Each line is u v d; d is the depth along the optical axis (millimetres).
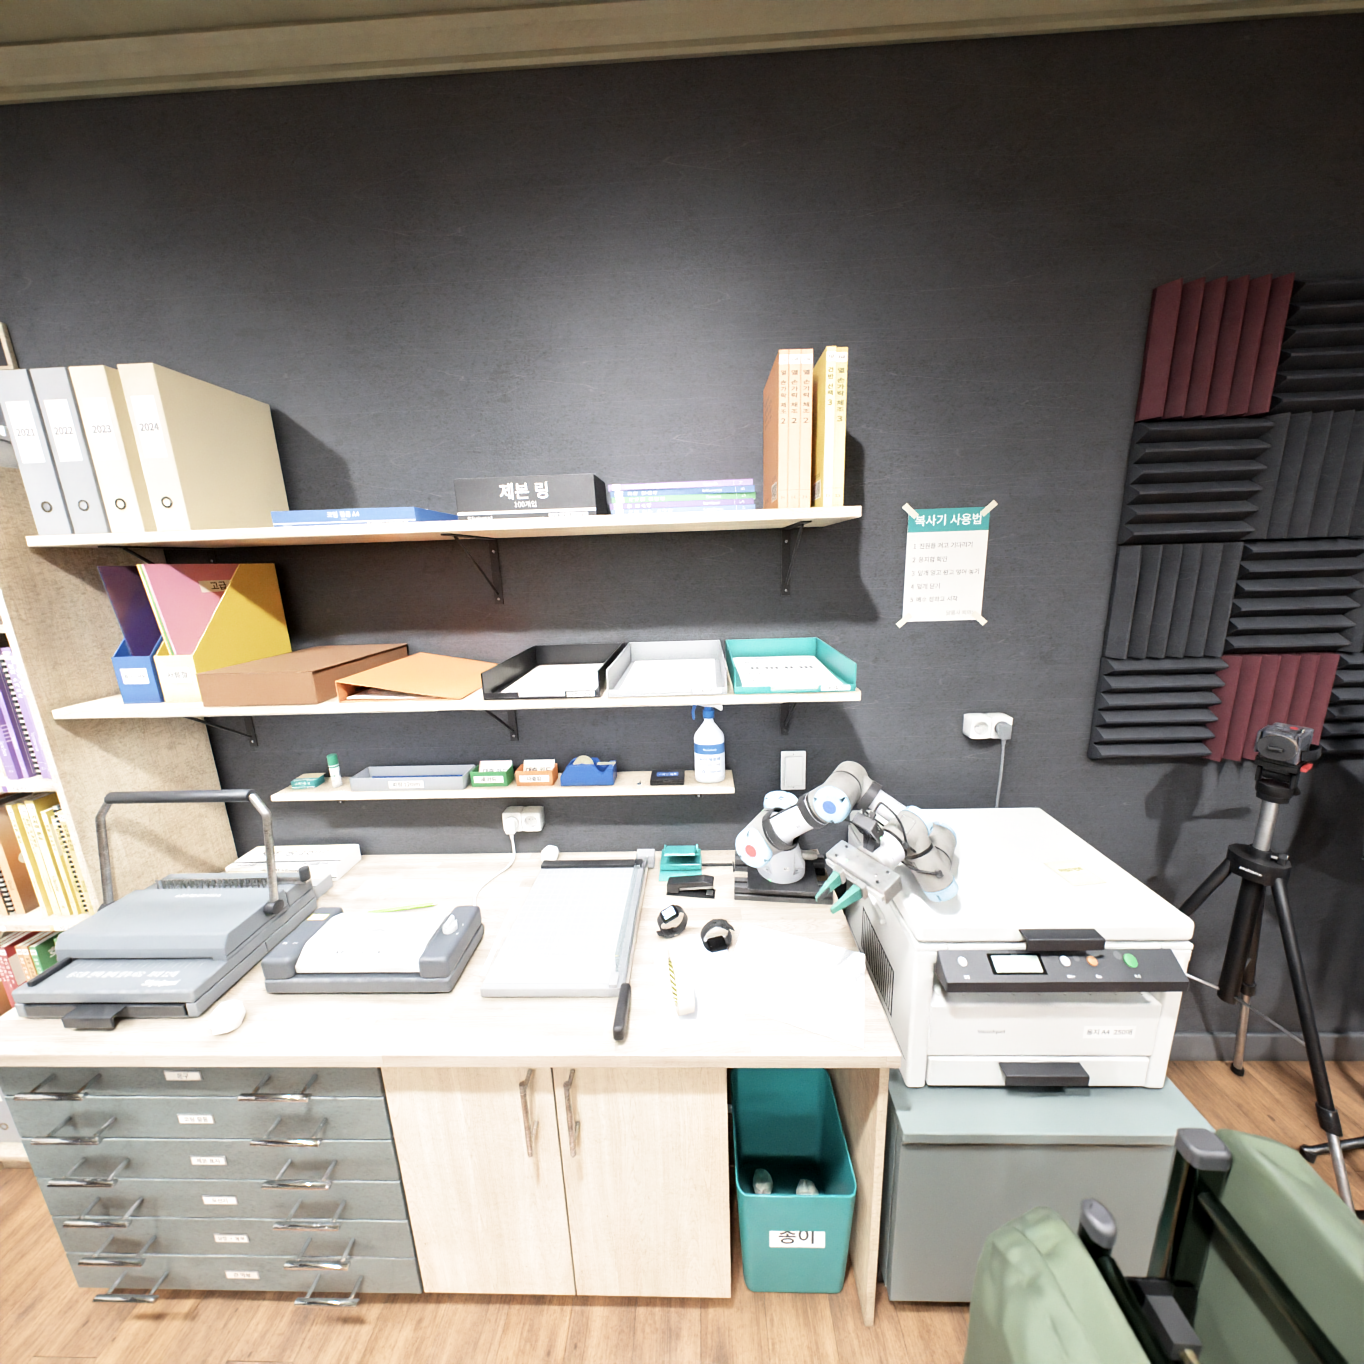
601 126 1074
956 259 1107
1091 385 1151
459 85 1067
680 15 1004
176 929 1006
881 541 1235
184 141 1102
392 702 1009
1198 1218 509
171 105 1089
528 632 1308
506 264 1134
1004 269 1108
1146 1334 397
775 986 963
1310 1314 432
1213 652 1234
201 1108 941
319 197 1117
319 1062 861
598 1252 989
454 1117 928
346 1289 1031
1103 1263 438
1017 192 1078
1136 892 947
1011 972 866
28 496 994
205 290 1162
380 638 1323
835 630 1284
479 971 1023
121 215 1135
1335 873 1384
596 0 990
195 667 1043
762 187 1089
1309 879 1389
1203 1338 530
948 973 870
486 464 1224
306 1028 908
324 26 1013
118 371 964
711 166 1084
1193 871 1394
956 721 1325
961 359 1147
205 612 1122
